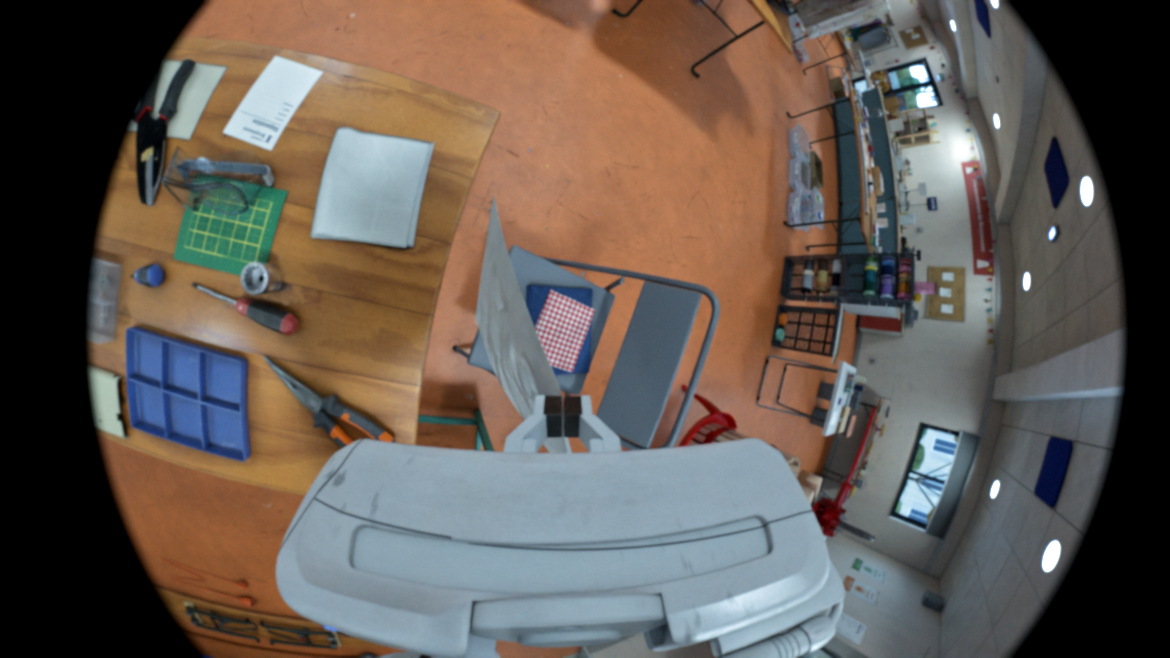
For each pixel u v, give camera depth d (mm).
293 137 224
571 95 1163
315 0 434
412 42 741
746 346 2124
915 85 3159
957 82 2287
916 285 1406
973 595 990
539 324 754
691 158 1613
